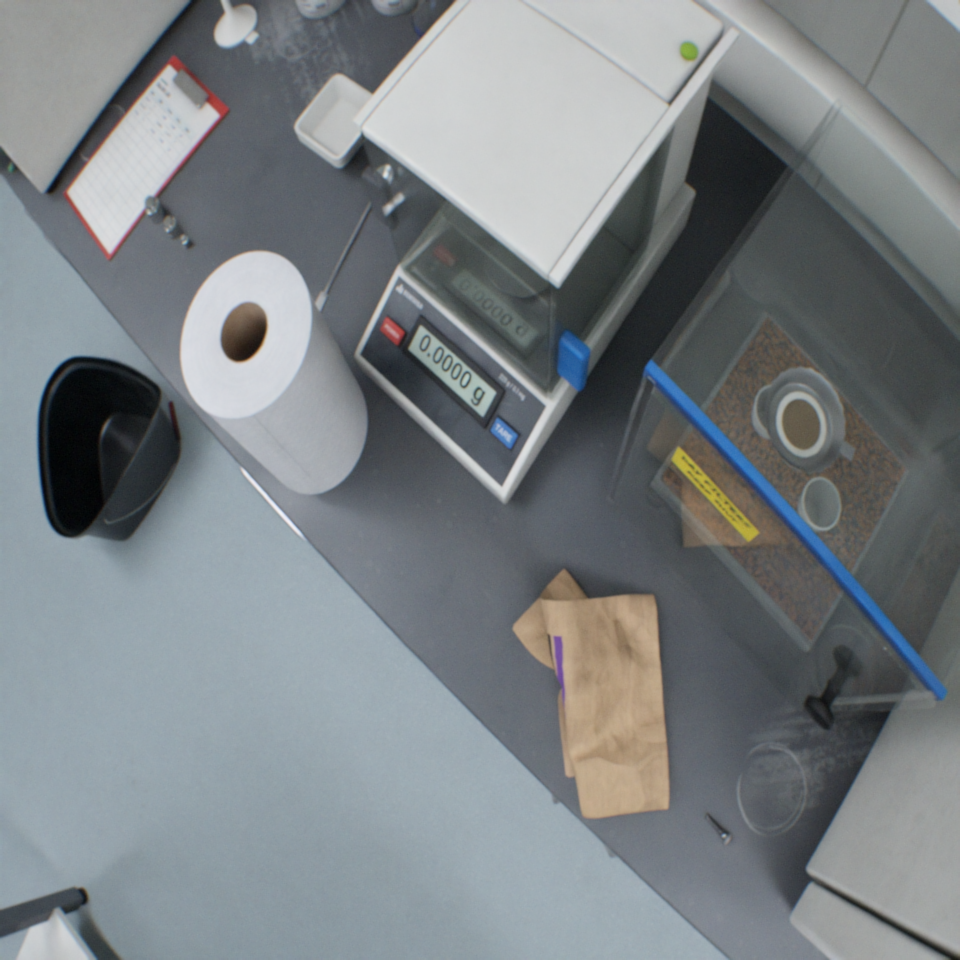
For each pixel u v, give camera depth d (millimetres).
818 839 780
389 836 1655
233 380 597
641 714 784
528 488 822
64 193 870
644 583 811
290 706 1686
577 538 816
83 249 861
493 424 772
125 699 1684
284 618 1709
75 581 1717
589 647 756
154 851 1643
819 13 650
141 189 866
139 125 879
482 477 789
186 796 1660
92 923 1617
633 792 766
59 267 1821
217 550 1726
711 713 796
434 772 1672
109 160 873
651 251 778
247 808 1659
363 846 1652
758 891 774
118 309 850
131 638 1701
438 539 816
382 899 1638
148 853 1642
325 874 1644
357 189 864
